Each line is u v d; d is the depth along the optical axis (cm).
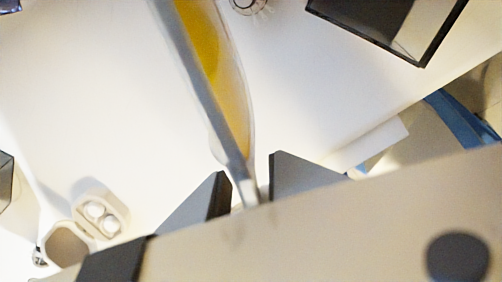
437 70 24.1
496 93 93.5
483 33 21.6
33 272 49.5
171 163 33.6
